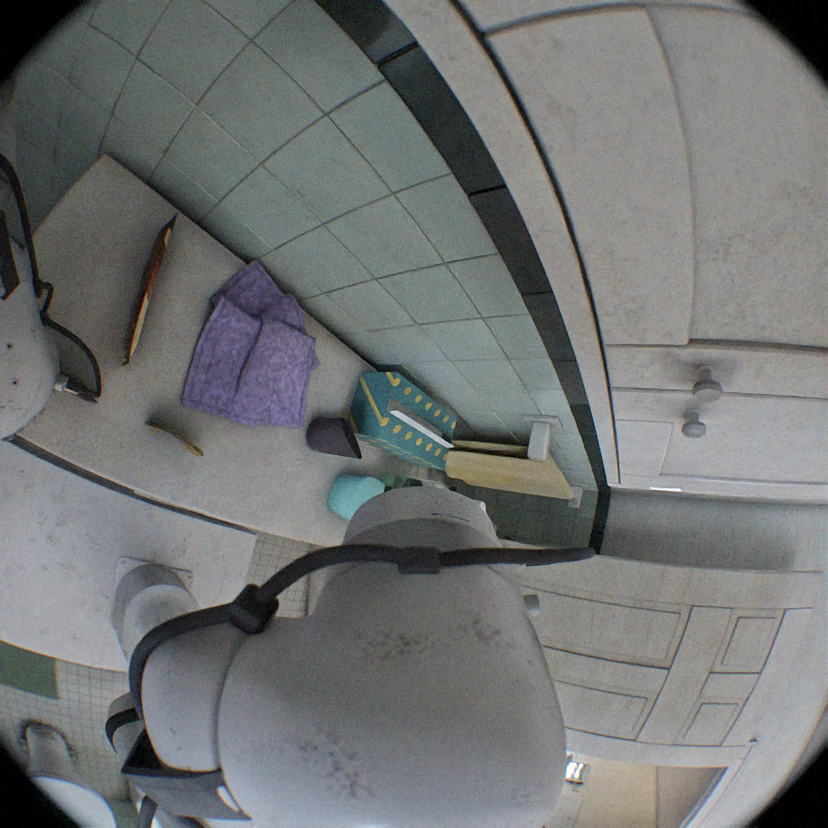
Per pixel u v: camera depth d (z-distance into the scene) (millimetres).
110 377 316
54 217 214
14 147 179
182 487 400
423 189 304
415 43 158
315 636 76
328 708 53
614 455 360
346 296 524
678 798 783
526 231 314
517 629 79
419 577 92
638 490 1069
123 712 152
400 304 508
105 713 643
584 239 131
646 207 102
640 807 1029
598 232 124
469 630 73
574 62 62
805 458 207
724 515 886
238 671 61
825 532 578
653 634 738
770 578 554
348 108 227
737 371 159
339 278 483
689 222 98
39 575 245
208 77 187
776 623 497
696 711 560
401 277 448
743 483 308
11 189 273
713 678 568
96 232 269
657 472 366
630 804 1114
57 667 549
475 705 53
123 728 137
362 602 86
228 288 434
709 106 54
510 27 57
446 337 558
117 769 541
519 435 885
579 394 588
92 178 240
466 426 938
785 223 71
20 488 241
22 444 266
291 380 527
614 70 58
